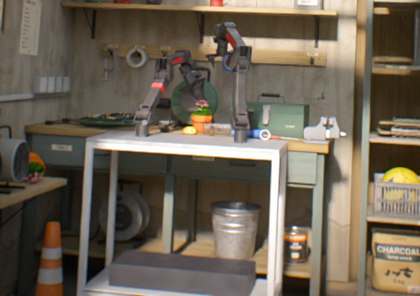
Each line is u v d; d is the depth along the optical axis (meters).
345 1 4.278
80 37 4.556
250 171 3.706
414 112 4.231
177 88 4.181
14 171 3.436
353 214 4.244
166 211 3.789
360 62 4.312
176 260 3.507
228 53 3.848
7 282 3.808
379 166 4.241
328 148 3.686
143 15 4.494
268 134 3.961
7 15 3.729
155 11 4.465
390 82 4.270
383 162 4.239
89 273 4.342
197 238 4.315
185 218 4.338
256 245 4.249
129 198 4.085
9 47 3.758
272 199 3.248
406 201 3.791
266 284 3.536
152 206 4.380
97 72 4.516
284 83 4.301
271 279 3.219
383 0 3.833
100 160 3.854
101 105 4.493
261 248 4.154
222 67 4.376
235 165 3.681
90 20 4.553
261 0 4.369
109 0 4.542
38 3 4.064
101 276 3.544
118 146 3.377
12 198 3.202
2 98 3.666
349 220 4.167
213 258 3.572
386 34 4.298
